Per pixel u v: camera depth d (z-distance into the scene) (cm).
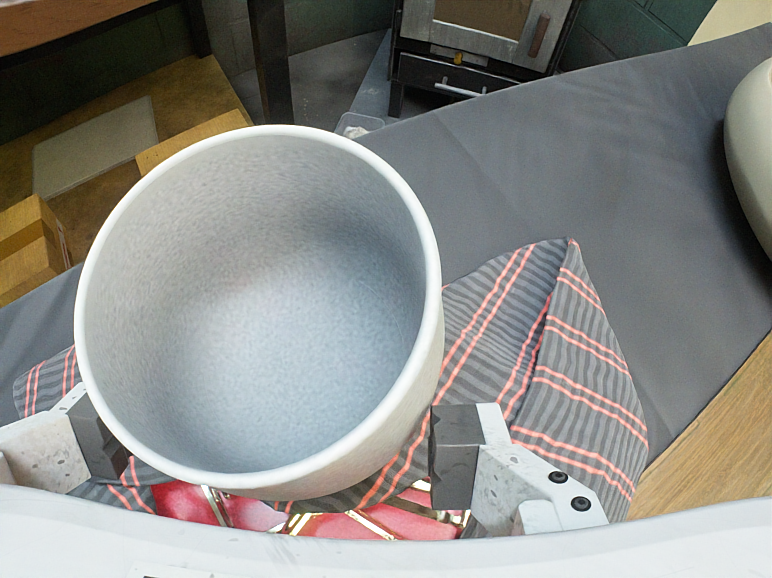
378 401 13.6
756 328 25.4
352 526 19.0
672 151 31.6
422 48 104.6
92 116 104.0
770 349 24.5
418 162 28.4
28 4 31.8
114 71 106.6
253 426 13.5
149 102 104.5
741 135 25.8
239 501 19.0
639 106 33.5
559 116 31.6
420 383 8.4
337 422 13.6
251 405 13.8
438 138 29.4
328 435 13.4
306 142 9.9
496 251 26.0
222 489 7.6
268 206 12.8
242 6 113.5
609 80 34.6
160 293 12.0
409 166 28.2
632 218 28.1
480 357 20.5
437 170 28.2
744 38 43.2
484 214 27.1
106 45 98.5
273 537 5.3
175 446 9.8
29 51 38.4
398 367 13.8
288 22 127.4
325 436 13.4
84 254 86.6
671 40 103.8
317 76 135.7
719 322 25.3
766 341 24.7
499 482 8.0
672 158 31.2
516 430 19.1
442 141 29.3
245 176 11.2
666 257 27.0
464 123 30.2
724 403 22.7
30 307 22.2
